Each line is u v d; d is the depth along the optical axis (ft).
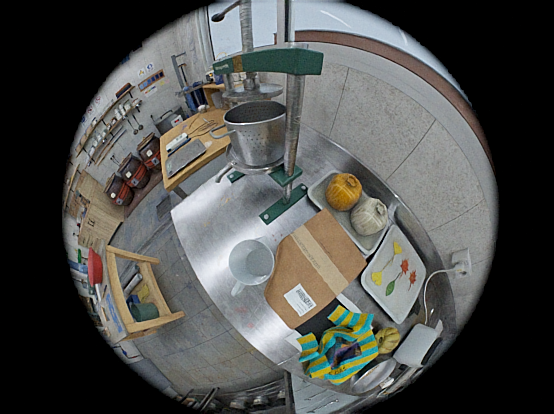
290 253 1.026
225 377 1.533
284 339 0.732
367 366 0.360
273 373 1.850
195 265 0.989
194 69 2.082
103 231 2.475
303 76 0.287
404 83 0.316
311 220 1.135
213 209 1.232
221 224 1.166
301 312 0.823
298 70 0.236
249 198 1.284
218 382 1.285
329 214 1.116
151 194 4.654
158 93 2.559
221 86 1.374
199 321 2.625
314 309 0.828
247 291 0.921
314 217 1.137
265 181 1.371
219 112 2.218
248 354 2.234
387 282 0.883
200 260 1.013
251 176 1.403
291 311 0.828
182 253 3.579
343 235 1.046
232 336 2.519
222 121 1.980
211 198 1.287
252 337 0.734
